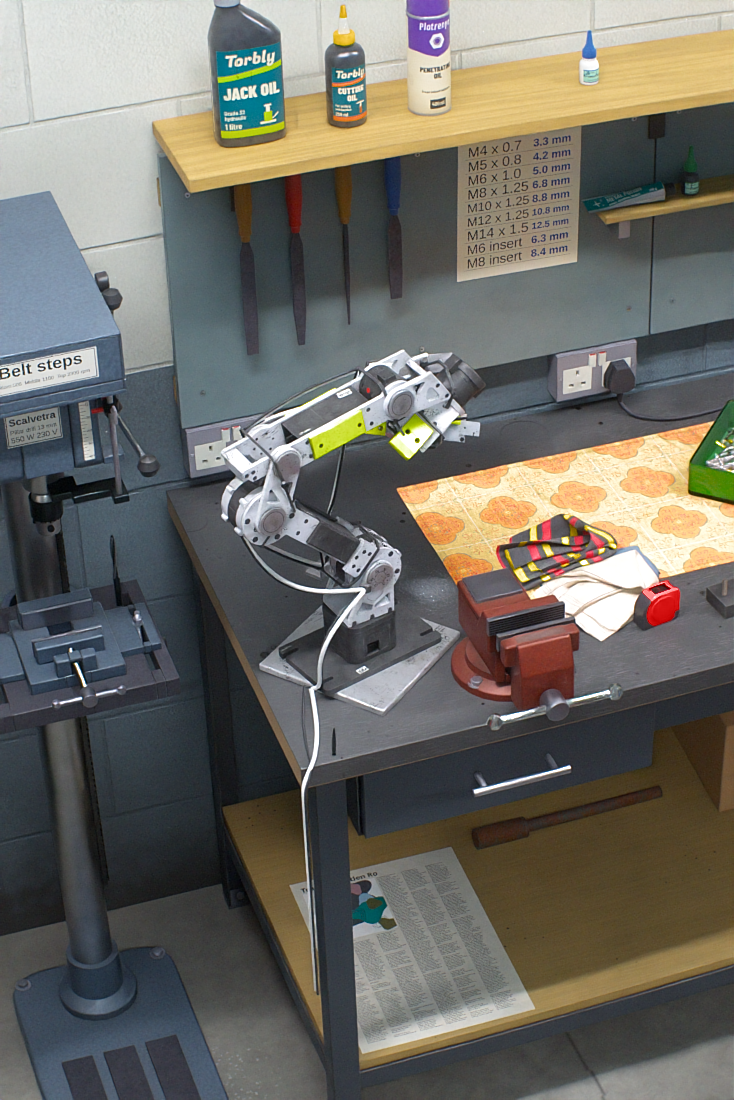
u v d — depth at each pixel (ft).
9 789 13.302
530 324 12.599
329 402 10.460
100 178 11.420
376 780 10.845
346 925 11.398
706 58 11.769
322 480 12.515
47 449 10.131
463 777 11.017
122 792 13.588
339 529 10.663
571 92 11.442
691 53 11.825
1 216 10.766
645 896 12.994
